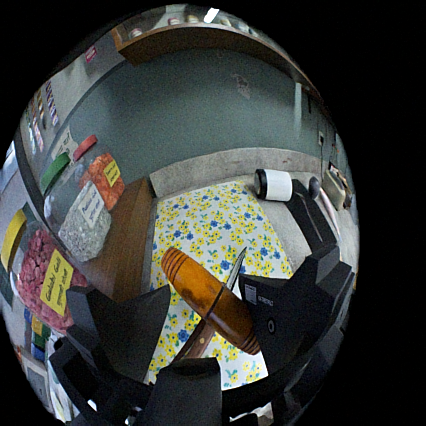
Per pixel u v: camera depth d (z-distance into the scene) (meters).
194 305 0.081
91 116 0.238
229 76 0.185
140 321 0.062
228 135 0.333
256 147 0.323
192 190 0.420
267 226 0.247
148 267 0.297
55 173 0.115
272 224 0.246
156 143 0.356
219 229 0.292
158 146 0.364
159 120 0.305
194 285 0.081
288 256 0.188
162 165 0.411
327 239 0.128
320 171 0.243
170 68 0.186
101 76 0.148
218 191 0.375
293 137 0.249
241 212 0.299
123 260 0.221
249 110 0.254
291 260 0.180
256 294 0.058
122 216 0.291
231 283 0.205
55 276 0.107
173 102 0.268
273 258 0.203
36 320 0.863
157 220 0.384
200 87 0.231
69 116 0.192
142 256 0.307
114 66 0.140
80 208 0.168
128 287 0.220
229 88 0.217
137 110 0.273
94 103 0.210
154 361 0.174
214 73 0.189
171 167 0.384
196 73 0.198
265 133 0.294
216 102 0.261
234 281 0.205
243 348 0.061
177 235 0.322
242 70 0.152
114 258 0.215
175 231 0.332
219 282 0.083
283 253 0.196
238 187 0.360
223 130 0.323
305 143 0.228
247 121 0.284
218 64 0.162
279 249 0.205
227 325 0.066
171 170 0.391
